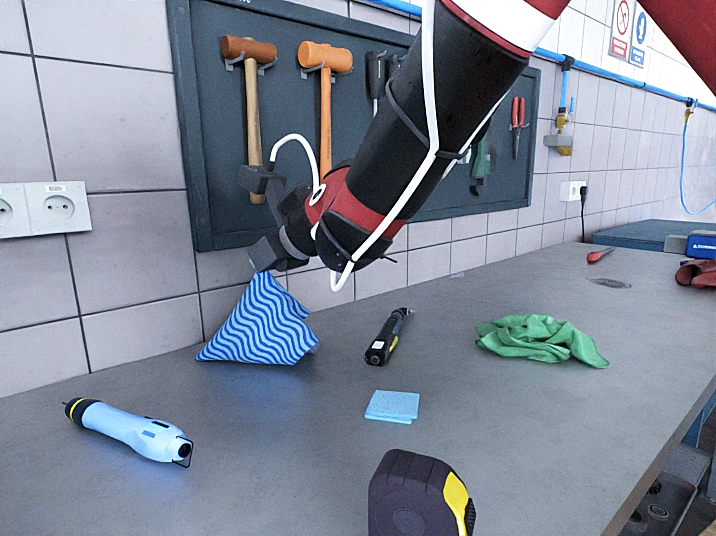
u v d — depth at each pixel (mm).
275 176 698
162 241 782
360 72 990
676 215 3010
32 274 664
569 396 628
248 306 739
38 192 620
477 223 1429
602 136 1968
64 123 659
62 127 658
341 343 830
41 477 479
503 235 1550
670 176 2762
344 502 436
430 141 359
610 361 736
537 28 317
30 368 683
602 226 2151
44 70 633
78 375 729
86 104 673
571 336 758
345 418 582
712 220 3808
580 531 397
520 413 587
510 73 337
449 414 587
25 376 681
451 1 322
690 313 963
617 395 628
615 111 2017
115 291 745
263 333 730
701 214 3496
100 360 748
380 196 419
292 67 876
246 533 401
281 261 678
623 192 2262
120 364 770
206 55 763
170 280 803
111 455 514
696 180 3209
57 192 635
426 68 288
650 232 1915
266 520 415
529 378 682
